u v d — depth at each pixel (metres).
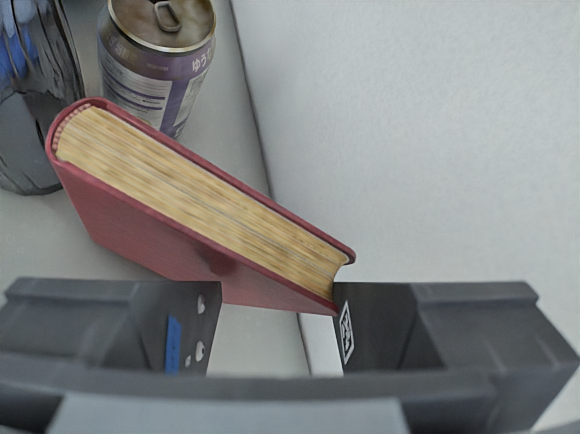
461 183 0.144
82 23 0.248
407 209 0.173
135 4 0.151
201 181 0.104
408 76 0.160
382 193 0.187
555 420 0.115
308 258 0.117
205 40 0.161
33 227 0.207
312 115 0.236
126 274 0.231
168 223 0.094
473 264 0.144
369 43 0.179
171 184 0.100
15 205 0.204
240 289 0.153
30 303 0.053
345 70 0.199
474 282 0.060
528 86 0.113
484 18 0.122
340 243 0.122
